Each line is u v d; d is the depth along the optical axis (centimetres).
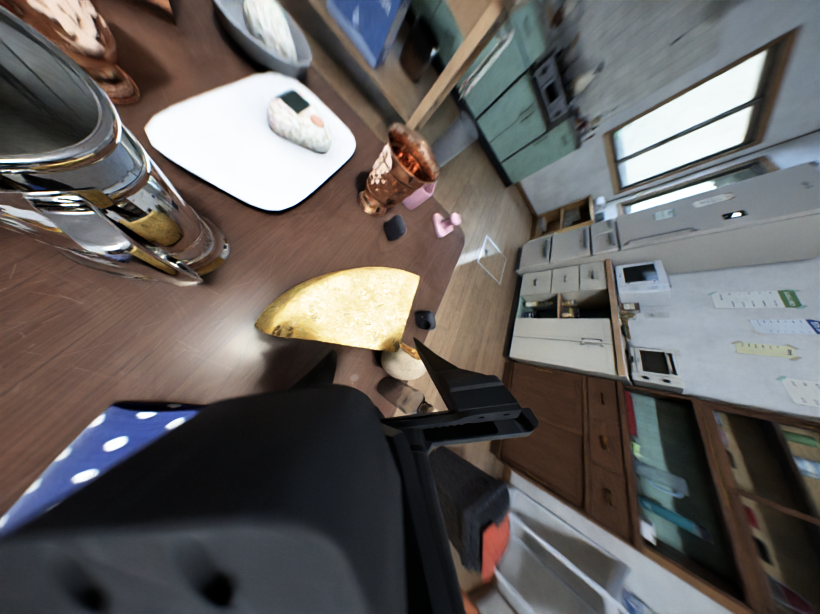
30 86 7.4
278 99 19.4
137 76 16.4
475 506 86.5
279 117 19.8
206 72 19.3
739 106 183.4
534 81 183.4
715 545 104.0
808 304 129.3
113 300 14.2
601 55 177.9
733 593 87.7
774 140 192.4
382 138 136.5
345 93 121.0
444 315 156.1
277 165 21.6
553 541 140.4
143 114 16.3
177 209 10.9
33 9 10.3
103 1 15.7
